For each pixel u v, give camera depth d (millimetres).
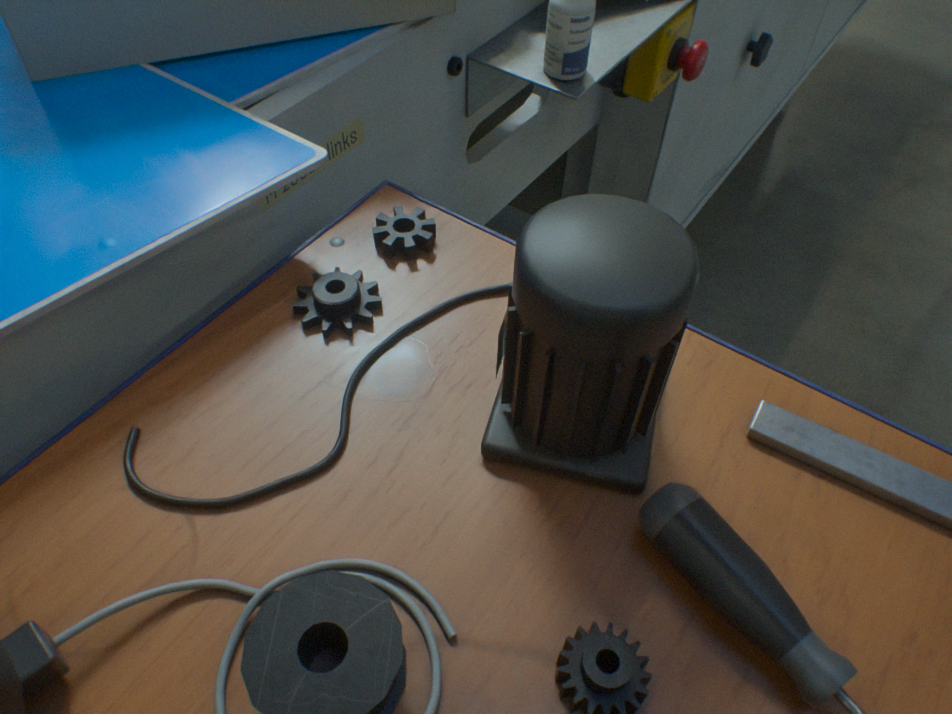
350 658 289
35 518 356
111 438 386
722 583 316
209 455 381
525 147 822
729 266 1646
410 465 379
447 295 457
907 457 388
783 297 1588
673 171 1040
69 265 380
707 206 1779
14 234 395
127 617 327
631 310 289
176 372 415
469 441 389
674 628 329
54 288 370
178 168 434
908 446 393
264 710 276
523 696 309
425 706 306
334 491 369
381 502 365
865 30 2357
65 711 302
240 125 463
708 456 386
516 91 746
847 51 2269
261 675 284
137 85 490
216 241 496
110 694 307
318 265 472
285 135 458
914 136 1984
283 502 364
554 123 856
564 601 335
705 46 728
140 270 454
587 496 370
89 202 413
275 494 367
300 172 437
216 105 477
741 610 312
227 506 362
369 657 289
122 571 340
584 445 362
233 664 315
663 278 297
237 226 506
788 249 1686
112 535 352
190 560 344
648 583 342
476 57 639
